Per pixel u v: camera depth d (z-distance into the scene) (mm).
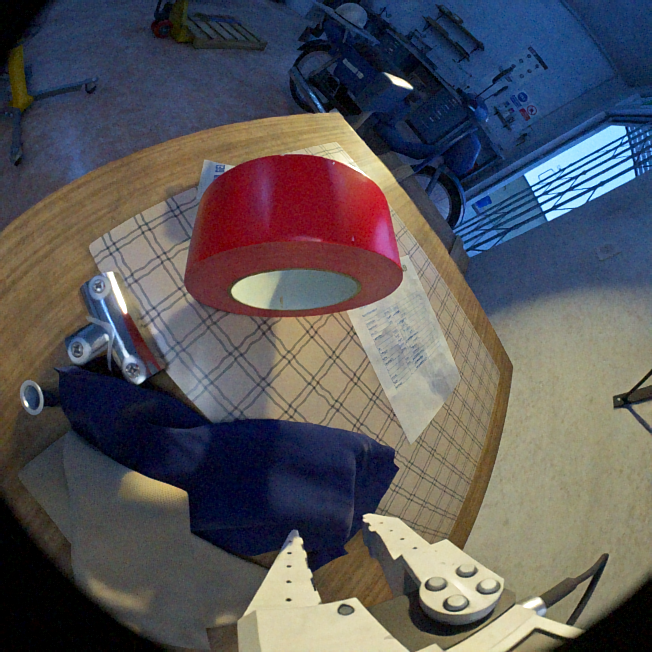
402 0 2169
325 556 120
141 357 99
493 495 279
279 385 178
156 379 122
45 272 79
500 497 267
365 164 374
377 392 235
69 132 483
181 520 75
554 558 109
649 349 233
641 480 101
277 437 148
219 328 164
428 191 1471
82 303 84
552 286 609
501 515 235
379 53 1066
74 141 510
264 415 161
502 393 425
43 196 401
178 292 152
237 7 1745
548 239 807
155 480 80
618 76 1275
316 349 211
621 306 354
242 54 1452
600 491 147
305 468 144
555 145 2068
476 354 393
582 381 328
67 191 98
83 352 73
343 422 199
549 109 2285
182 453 99
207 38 1105
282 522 107
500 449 355
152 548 54
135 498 62
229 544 93
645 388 196
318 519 122
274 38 1901
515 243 996
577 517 141
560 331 470
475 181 3272
